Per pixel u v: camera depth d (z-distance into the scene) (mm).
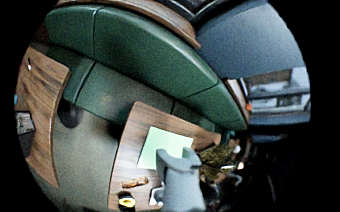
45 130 95
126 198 193
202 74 380
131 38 273
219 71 417
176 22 247
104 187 661
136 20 205
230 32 180
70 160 507
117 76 517
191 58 323
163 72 441
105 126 829
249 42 160
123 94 534
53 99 132
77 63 361
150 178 289
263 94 485
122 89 532
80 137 655
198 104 666
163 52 323
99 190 603
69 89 342
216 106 617
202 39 280
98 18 156
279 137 860
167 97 693
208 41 276
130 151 267
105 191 646
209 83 421
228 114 681
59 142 465
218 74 443
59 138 477
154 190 275
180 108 750
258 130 1242
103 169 731
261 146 3138
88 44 283
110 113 487
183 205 56
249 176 2691
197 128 430
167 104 689
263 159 2434
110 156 810
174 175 124
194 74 397
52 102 129
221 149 379
